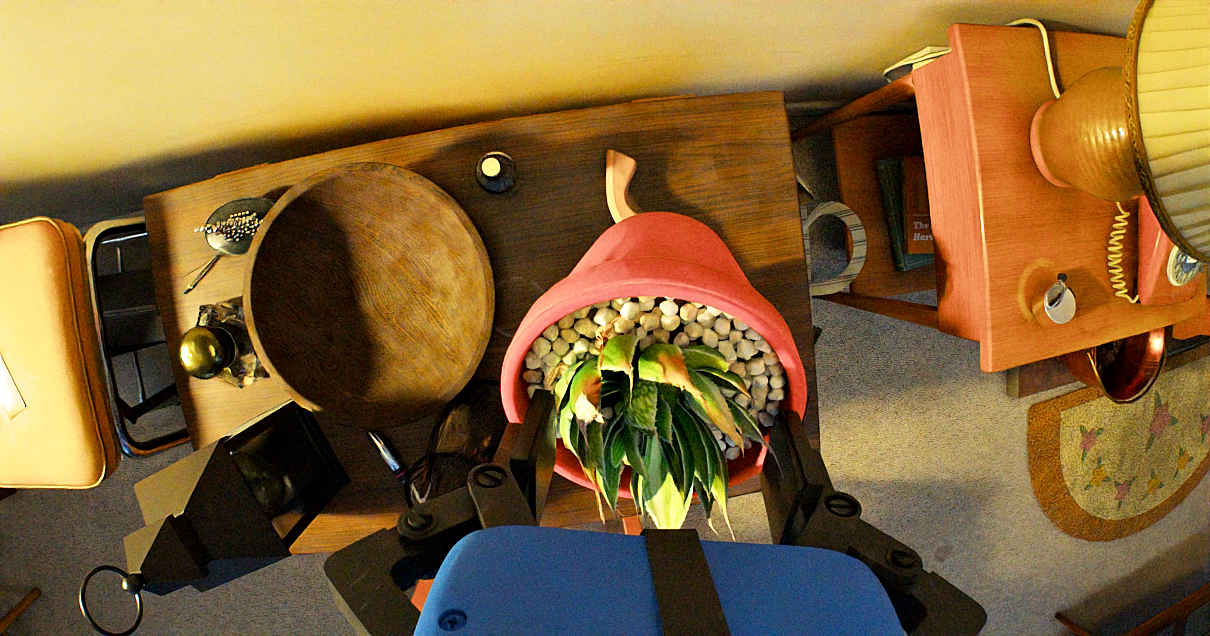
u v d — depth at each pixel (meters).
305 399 0.505
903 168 0.952
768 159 0.592
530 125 0.564
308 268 0.532
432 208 0.515
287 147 0.796
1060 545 1.383
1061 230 0.598
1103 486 1.363
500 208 0.571
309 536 0.594
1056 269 0.603
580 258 0.586
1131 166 0.446
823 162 1.166
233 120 0.603
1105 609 1.457
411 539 0.130
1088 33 0.572
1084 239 0.603
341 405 0.520
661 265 0.169
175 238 0.536
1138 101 0.357
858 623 0.099
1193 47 0.309
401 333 0.563
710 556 0.117
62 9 0.262
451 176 0.562
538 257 0.581
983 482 1.314
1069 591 1.417
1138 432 1.356
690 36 0.620
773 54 0.723
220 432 0.568
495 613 0.097
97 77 0.374
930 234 0.966
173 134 0.586
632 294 0.164
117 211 0.905
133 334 0.824
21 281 0.437
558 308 0.170
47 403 0.455
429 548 0.132
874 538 0.140
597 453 0.180
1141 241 0.595
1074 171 0.507
